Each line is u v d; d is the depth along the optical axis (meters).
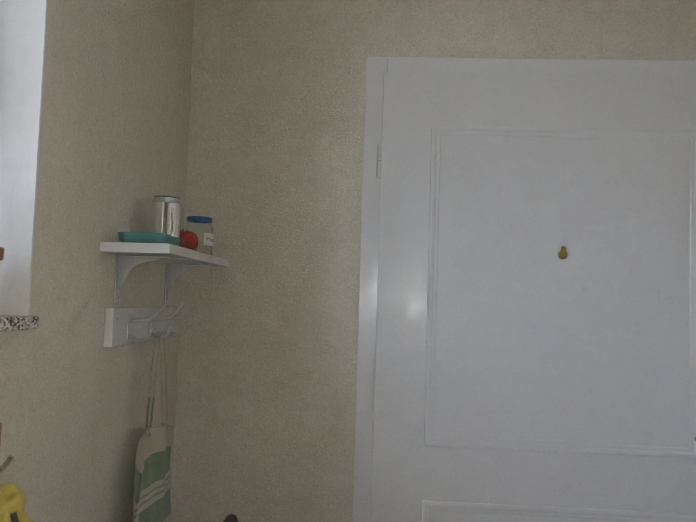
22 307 1.040
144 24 1.504
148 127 1.547
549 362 1.751
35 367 1.070
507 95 1.801
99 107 1.280
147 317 1.523
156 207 1.468
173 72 1.717
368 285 1.802
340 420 1.791
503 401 1.750
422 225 1.789
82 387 1.242
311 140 1.843
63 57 1.134
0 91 1.064
